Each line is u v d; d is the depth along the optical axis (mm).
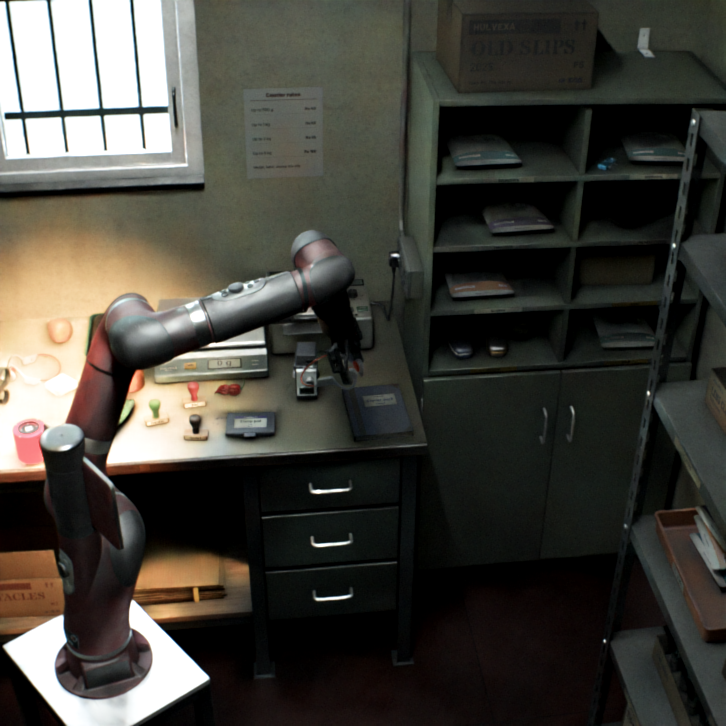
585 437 3427
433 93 2817
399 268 3186
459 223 3121
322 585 3168
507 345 3344
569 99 2837
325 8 2972
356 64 3073
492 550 3618
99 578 2279
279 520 3012
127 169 3152
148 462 2798
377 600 3236
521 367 3266
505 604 3611
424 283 3082
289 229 3311
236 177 3192
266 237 3312
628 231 3136
